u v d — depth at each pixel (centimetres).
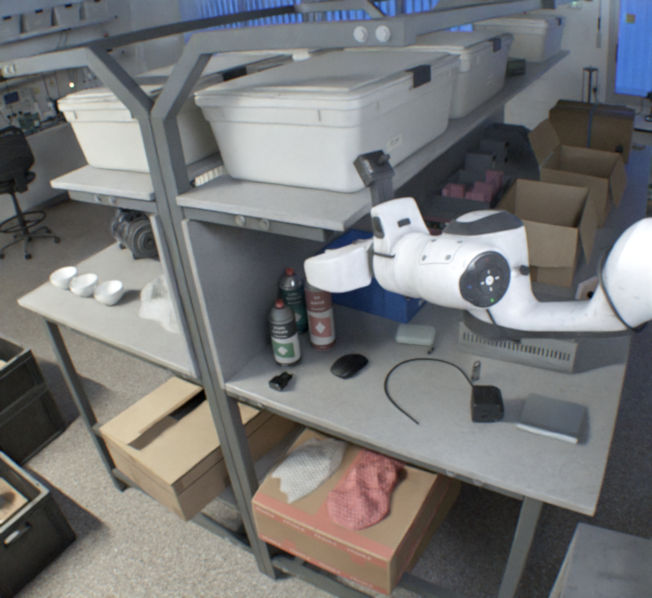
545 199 184.0
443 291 64.0
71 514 221.1
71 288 178.4
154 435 174.4
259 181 113.1
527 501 102.6
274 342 136.1
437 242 66.5
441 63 115.9
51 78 538.2
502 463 105.7
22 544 186.7
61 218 543.8
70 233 503.7
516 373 128.7
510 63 199.4
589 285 145.6
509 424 114.7
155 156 110.6
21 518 183.1
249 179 114.2
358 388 130.2
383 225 71.9
